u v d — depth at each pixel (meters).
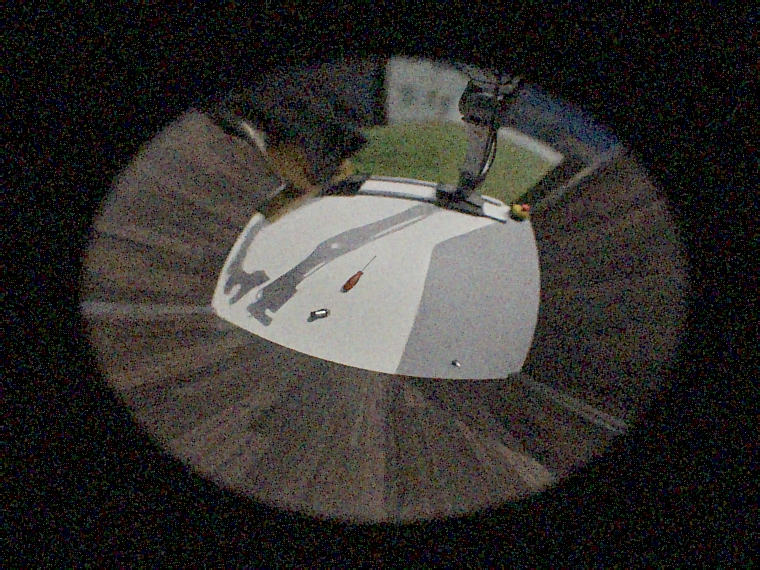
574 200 0.170
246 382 0.133
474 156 0.164
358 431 0.104
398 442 0.090
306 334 0.329
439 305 0.340
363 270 0.357
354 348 0.323
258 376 0.162
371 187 0.416
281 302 0.345
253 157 0.217
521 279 0.349
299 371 0.227
